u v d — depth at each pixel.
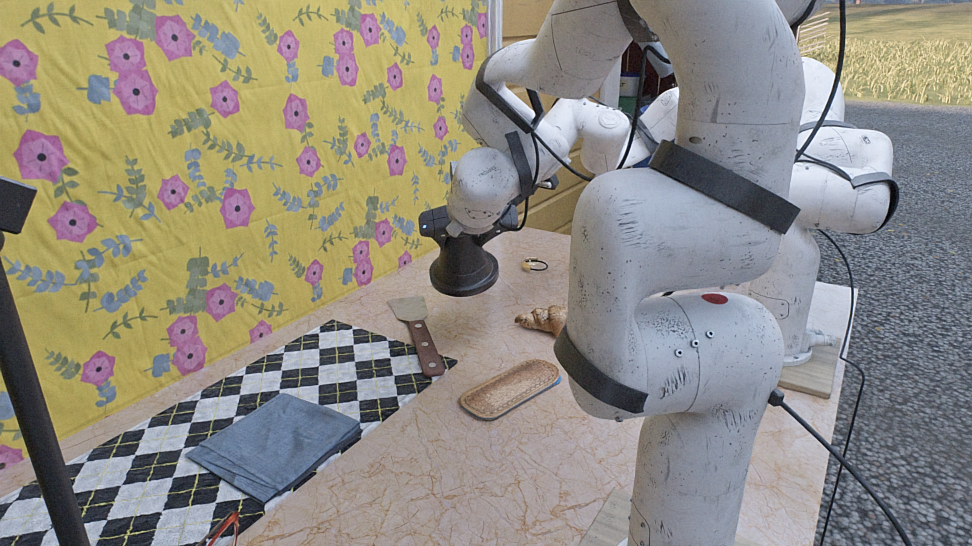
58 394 0.848
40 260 0.797
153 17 0.858
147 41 0.857
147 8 0.849
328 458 0.819
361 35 1.194
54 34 0.762
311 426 0.869
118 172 0.858
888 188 0.898
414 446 0.849
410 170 1.402
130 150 0.866
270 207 1.091
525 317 1.149
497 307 1.245
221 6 0.940
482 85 0.715
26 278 0.788
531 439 0.862
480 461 0.820
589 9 0.558
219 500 0.751
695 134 0.445
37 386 0.420
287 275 1.154
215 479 0.784
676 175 0.445
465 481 0.785
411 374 1.009
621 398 0.468
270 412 0.900
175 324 0.978
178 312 0.978
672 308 0.496
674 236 0.433
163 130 0.901
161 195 0.917
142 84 0.863
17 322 0.402
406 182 1.398
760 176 0.435
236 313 1.073
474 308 1.241
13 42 0.728
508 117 0.744
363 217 1.300
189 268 0.980
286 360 1.051
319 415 0.884
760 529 0.711
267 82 1.035
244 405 0.931
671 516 0.545
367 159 1.276
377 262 1.367
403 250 1.437
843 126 1.012
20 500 0.752
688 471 0.522
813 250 0.966
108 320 0.887
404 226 1.423
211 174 0.980
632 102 4.123
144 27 0.850
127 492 0.764
